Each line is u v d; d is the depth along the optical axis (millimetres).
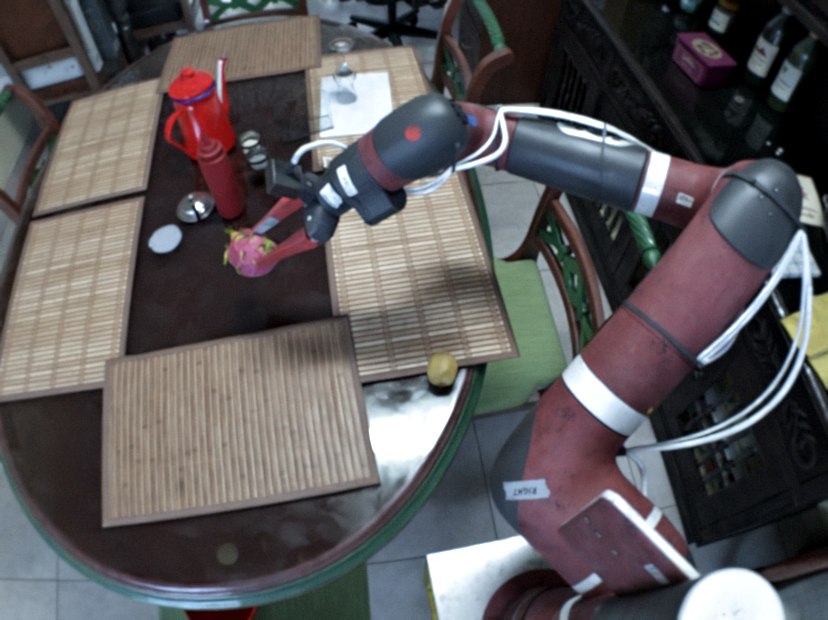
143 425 837
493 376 1215
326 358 905
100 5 1772
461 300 967
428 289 979
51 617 1285
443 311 955
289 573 736
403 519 796
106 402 854
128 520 754
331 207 714
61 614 1293
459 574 862
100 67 1921
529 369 1227
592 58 1652
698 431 1475
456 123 623
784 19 1150
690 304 521
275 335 928
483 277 993
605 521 404
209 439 828
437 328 937
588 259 1131
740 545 1428
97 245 1033
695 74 1300
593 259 1949
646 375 540
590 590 544
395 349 916
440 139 623
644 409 556
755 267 507
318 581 746
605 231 1792
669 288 533
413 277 992
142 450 814
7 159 2095
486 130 741
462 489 1540
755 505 1111
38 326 931
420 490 813
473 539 1465
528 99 2423
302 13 1916
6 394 854
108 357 900
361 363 902
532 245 1359
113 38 1913
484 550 883
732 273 509
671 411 1477
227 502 777
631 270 1636
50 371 882
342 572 756
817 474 890
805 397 922
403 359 906
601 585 533
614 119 1588
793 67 1157
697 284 519
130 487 781
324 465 812
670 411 1483
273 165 667
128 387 869
